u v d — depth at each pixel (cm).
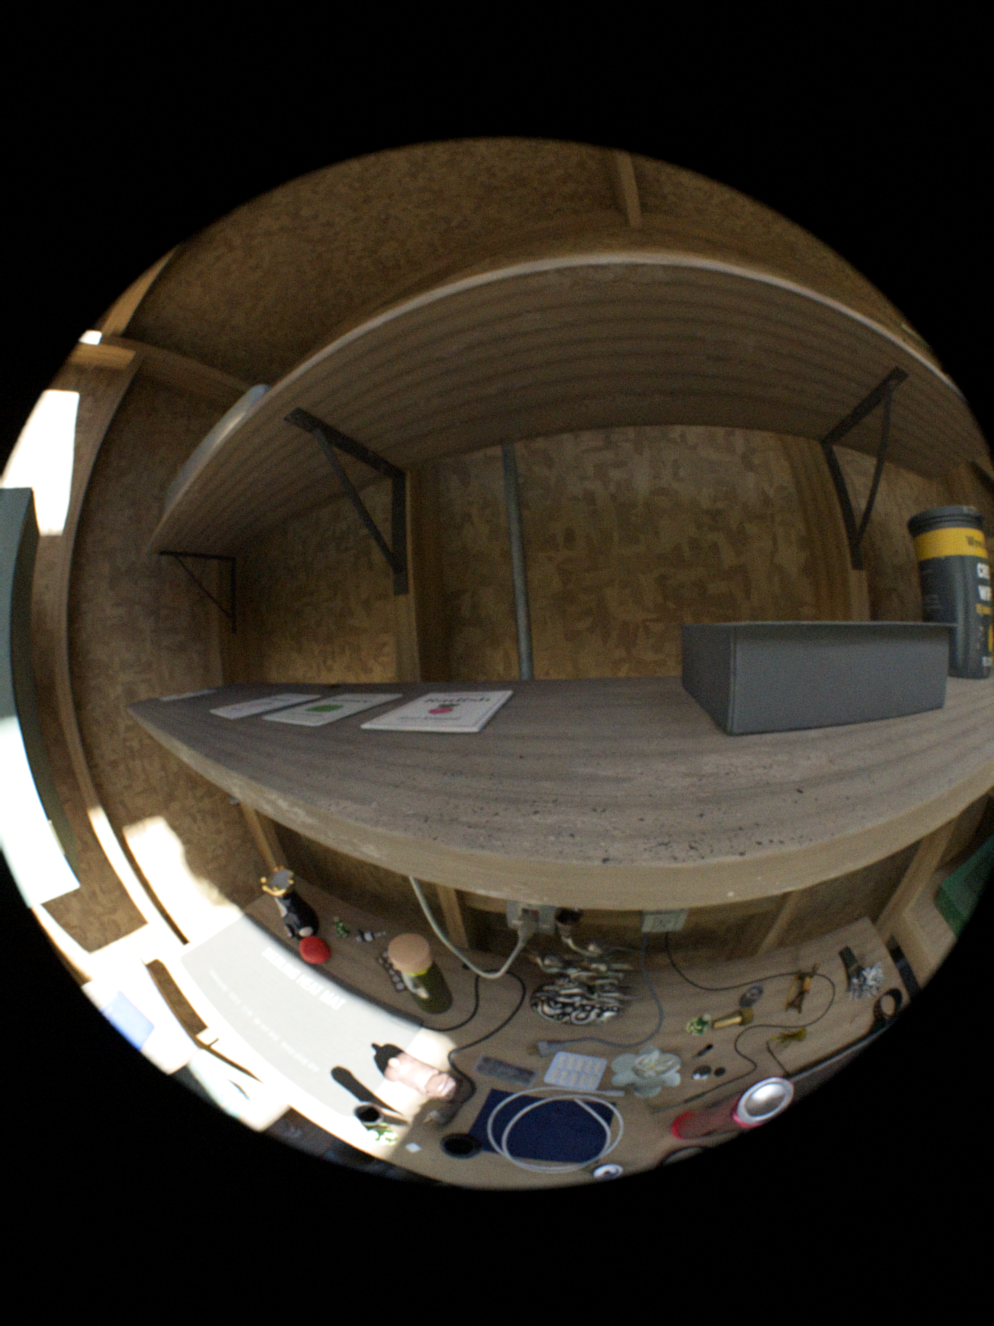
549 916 35.6
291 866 65.6
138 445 25.9
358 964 38.5
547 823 8.3
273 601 62.6
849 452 22.7
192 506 28.0
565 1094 12.5
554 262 8.5
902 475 17.3
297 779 11.3
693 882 5.5
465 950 45.3
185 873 38.1
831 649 9.9
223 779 12.1
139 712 24.1
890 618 24.8
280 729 19.2
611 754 12.8
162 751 41.8
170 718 21.7
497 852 7.2
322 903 54.3
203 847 45.8
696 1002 24.0
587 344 16.4
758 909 30.5
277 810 10.2
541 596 43.6
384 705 26.7
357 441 28.2
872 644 8.7
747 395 17.9
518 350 17.6
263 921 42.9
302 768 12.5
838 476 19.8
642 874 5.9
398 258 30.4
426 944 31.6
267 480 30.3
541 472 41.2
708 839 6.2
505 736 16.6
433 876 7.8
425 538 42.5
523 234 26.8
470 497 45.0
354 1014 26.2
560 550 41.9
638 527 38.2
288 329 38.6
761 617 34.1
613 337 15.1
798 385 13.0
